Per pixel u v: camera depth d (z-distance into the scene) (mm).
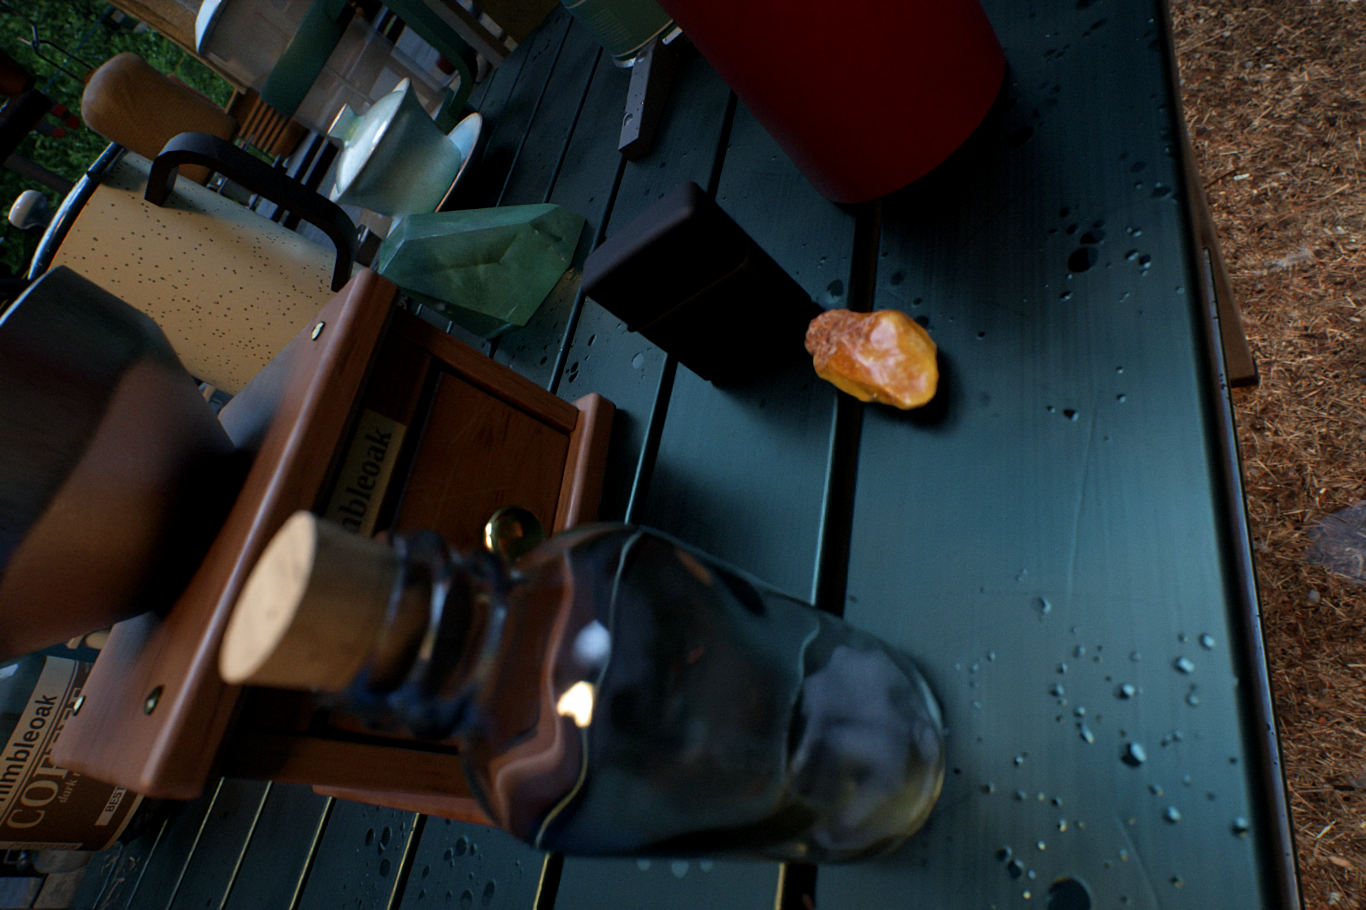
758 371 181
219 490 164
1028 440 122
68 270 151
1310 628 607
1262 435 691
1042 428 121
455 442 180
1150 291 118
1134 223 125
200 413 164
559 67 455
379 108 427
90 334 138
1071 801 95
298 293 413
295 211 379
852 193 174
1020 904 95
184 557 158
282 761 131
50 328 132
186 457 154
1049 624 107
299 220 1113
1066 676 102
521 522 162
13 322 127
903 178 165
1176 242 118
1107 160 134
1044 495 116
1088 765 96
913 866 106
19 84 174
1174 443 105
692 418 193
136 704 139
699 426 189
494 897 167
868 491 141
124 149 368
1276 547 646
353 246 408
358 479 156
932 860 104
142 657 155
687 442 190
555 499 200
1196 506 100
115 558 142
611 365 238
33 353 127
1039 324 130
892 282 161
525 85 500
